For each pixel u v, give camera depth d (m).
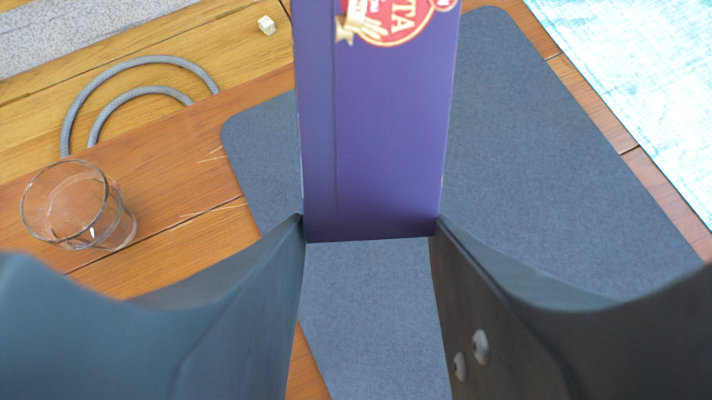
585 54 0.548
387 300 0.460
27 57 0.938
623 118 0.516
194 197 0.516
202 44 0.953
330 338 0.451
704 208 0.475
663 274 0.453
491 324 0.082
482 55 0.554
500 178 0.498
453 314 0.113
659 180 0.490
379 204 0.129
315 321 0.458
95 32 0.956
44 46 0.934
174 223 0.507
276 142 0.530
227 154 0.529
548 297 0.072
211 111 0.554
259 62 0.928
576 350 0.053
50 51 0.949
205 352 0.065
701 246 0.463
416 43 0.109
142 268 0.491
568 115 0.519
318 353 0.447
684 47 0.543
